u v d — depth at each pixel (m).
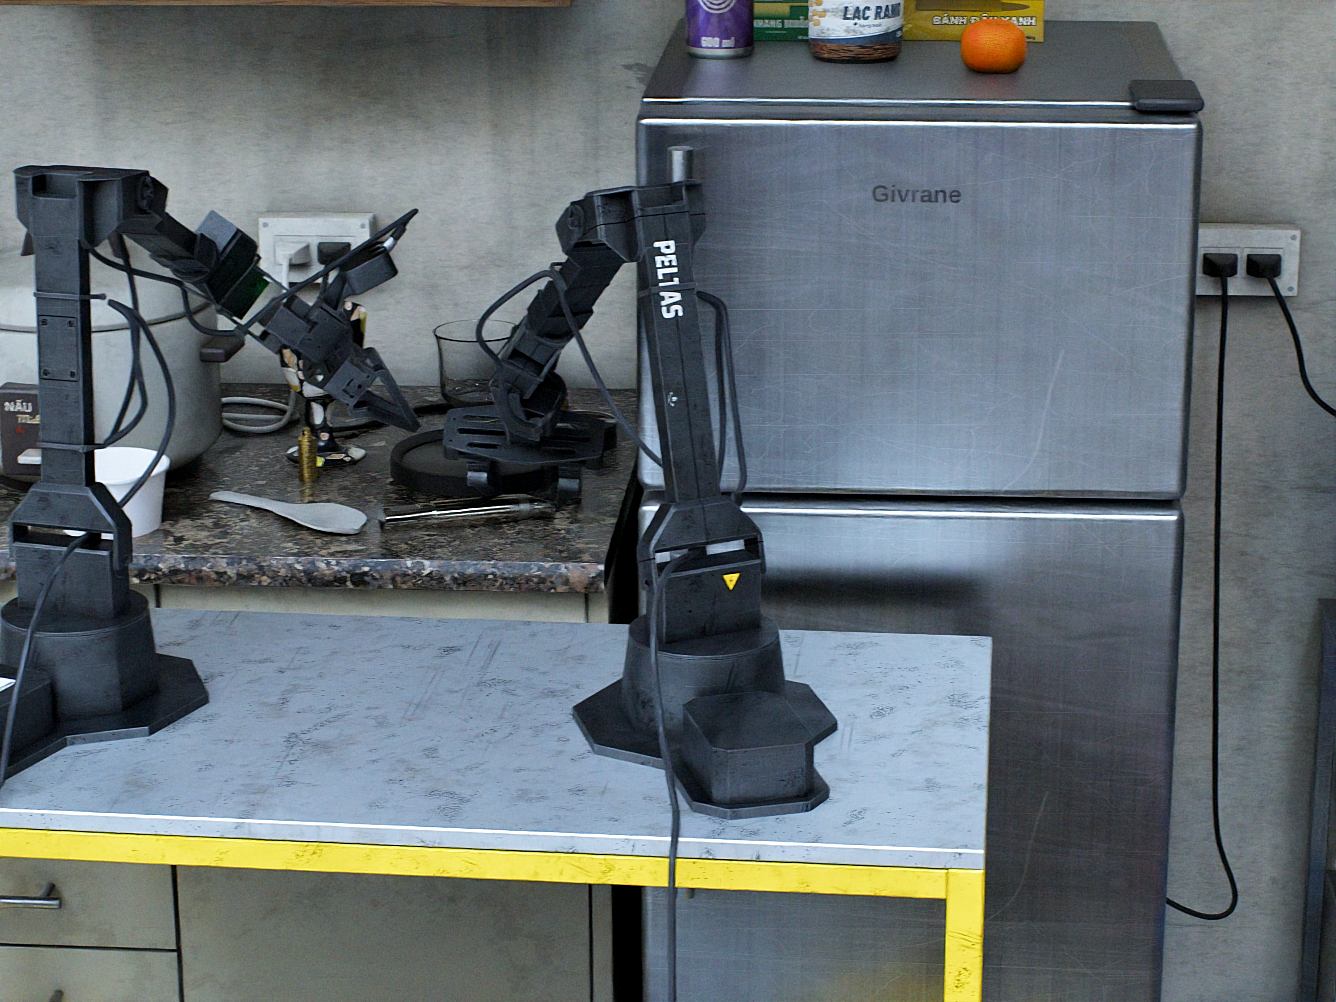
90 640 2.493
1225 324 3.218
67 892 2.992
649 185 2.469
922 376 2.738
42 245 2.464
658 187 2.470
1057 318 2.712
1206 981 3.538
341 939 2.984
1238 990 3.538
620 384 3.377
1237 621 3.403
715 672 2.432
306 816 2.332
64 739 2.464
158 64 3.309
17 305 2.942
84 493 2.497
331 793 2.375
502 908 2.960
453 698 2.568
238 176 3.340
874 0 2.883
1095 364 2.722
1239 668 3.420
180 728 2.506
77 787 2.388
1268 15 3.199
